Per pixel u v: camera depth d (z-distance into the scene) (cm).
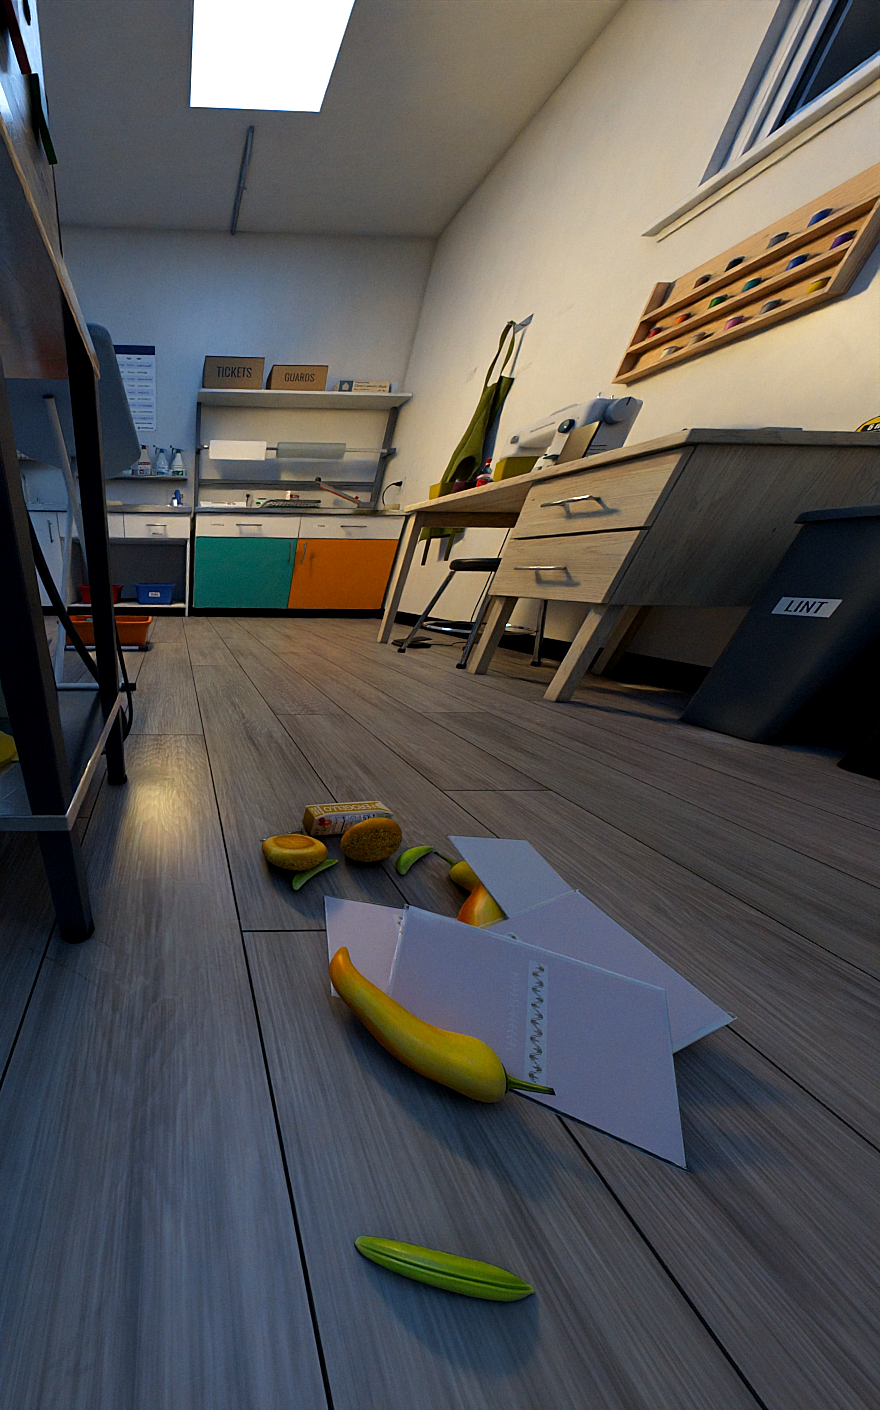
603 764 75.6
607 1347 18.5
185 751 78.8
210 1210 22.3
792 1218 22.3
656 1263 20.8
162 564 335.6
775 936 39.7
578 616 158.1
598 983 30.4
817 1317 19.3
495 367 199.6
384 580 292.1
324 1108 26.6
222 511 265.3
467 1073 26.1
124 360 269.8
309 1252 21.0
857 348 93.9
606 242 148.6
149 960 36.5
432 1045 27.6
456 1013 30.8
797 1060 29.6
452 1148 24.8
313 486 310.3
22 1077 28.0
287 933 39.4
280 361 272.0
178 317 259.8
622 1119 25.7
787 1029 31.6
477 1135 25.4
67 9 146.3
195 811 59.2
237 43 155.1
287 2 143.7
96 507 45.5
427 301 253.5
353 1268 20.5
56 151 196.2
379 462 298.4
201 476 305.5
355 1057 29.4
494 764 75.0
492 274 201.8
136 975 35.2
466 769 72.9
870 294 92.1
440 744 83.5
